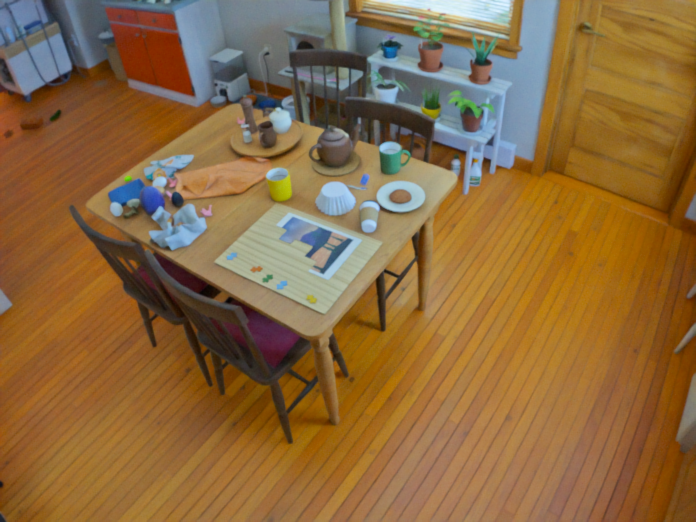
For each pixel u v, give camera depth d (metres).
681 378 2.043
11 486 1.887
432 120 1.937
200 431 2.060
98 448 2.014
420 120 1.983
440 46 2.772
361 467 1.914
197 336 1.840
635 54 2.335
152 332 2.292
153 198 1.777
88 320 2.512
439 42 2.897
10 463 1.962
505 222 2.810
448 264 2.618
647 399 1.995
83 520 1.793
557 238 2.697
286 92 3.927
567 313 2.347
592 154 2.853
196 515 1.809
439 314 2.401
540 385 2.097
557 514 1.716
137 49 3.978
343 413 2.081
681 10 2.039
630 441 1.877
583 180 3.000
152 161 2.118
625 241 2.649
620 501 1.716
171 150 2.168
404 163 1.924
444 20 2.857
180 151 2.155
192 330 1.998
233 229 1.772
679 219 2.642
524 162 3.075
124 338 2.418
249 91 4.090
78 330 2.469
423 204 1.796
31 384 2.250
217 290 1.995
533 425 1.975
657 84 2.359
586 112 2.718
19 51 4.140
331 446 1.982
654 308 2.321
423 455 1.929
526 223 2.794
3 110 4.462
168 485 1.896
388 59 2.910
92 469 1.947
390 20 2.943
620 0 2.197
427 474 1.880
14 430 2.077
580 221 2.780
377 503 1.811
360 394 2.137
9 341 2.441
